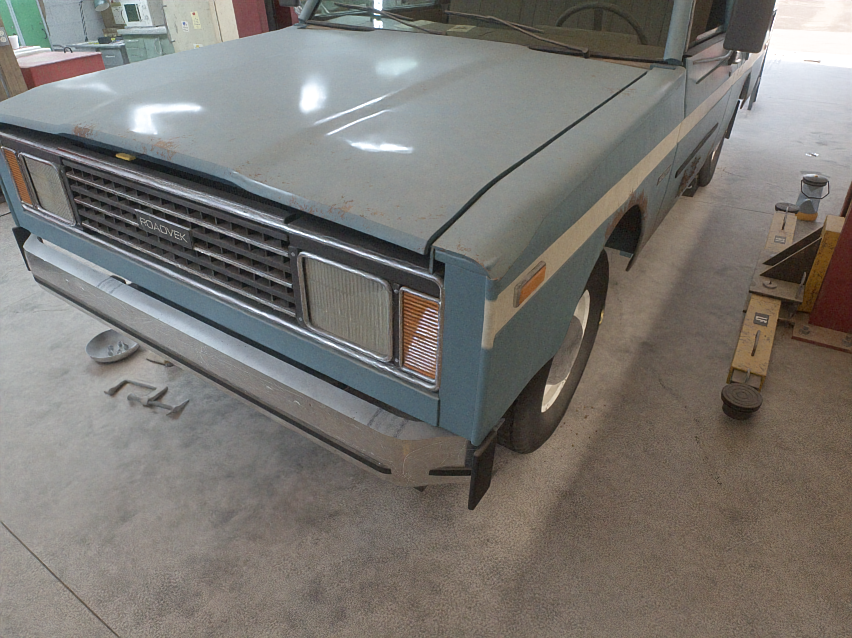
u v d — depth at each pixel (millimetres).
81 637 1328
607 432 1832
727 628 1279
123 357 2269
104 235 1518
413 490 1673
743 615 1302
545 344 1148
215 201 1103
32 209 1615
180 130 1159
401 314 954
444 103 1305
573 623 1315
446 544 1514
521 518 1572
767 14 1557
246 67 1576
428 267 888
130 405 2054
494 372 923
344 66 1556
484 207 908
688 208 3321
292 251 1043
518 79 1500
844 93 5720
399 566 1465
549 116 1253
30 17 5607
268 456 1814
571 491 1641
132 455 1840
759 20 1574
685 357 2138
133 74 1627
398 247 944
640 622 1306
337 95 1312
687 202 3397
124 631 1340
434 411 1016
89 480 1755
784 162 3949
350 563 1479
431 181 960
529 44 1838
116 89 1463
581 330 1673
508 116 1240
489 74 1533
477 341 888
